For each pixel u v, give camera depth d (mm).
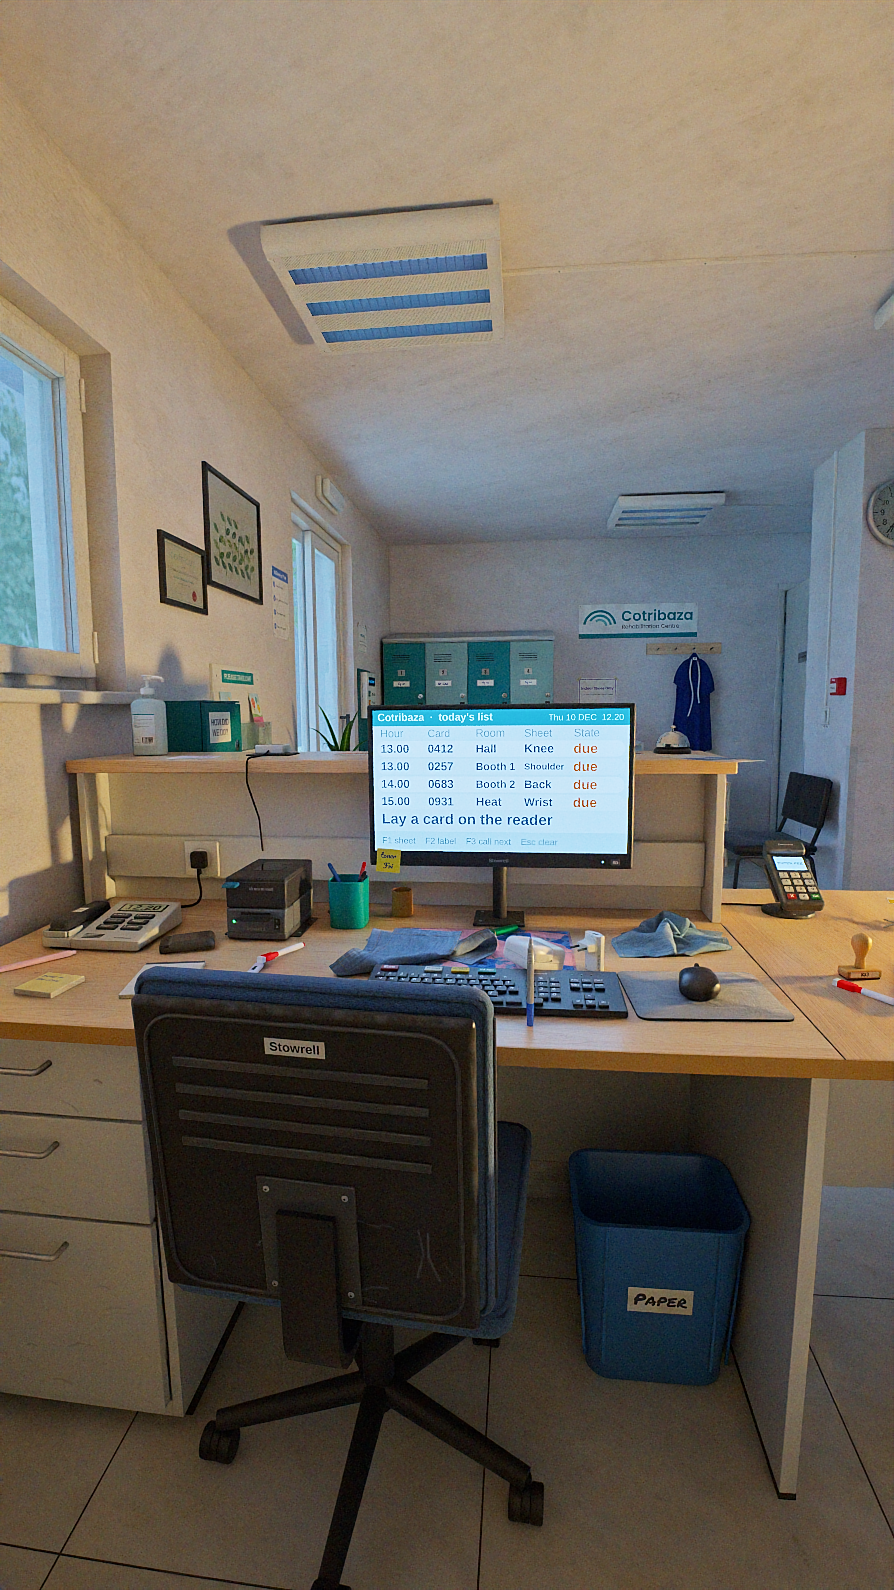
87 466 1838
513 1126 1265
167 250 1953
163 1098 824
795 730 5043
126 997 1135
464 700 5217
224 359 2493
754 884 4780
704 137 1567
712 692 5469
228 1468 1100
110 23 1276
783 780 5352
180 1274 876
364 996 783
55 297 1576
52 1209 1113
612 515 4607
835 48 1337
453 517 4811
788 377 2756
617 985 1130
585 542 5450
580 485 4130
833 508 3590
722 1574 948
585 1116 1697
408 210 1809
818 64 1373
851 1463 1091
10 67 1360
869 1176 1363
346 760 1552
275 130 1542
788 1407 1024
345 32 1309
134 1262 1107
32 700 1452
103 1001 1127
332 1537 930
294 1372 1270
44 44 1313
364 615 4769
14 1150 1072
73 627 1787
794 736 5067
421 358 2602
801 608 4923
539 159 1637
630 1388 1232
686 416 3140
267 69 1386
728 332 2421
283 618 3135
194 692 2291
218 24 1286
